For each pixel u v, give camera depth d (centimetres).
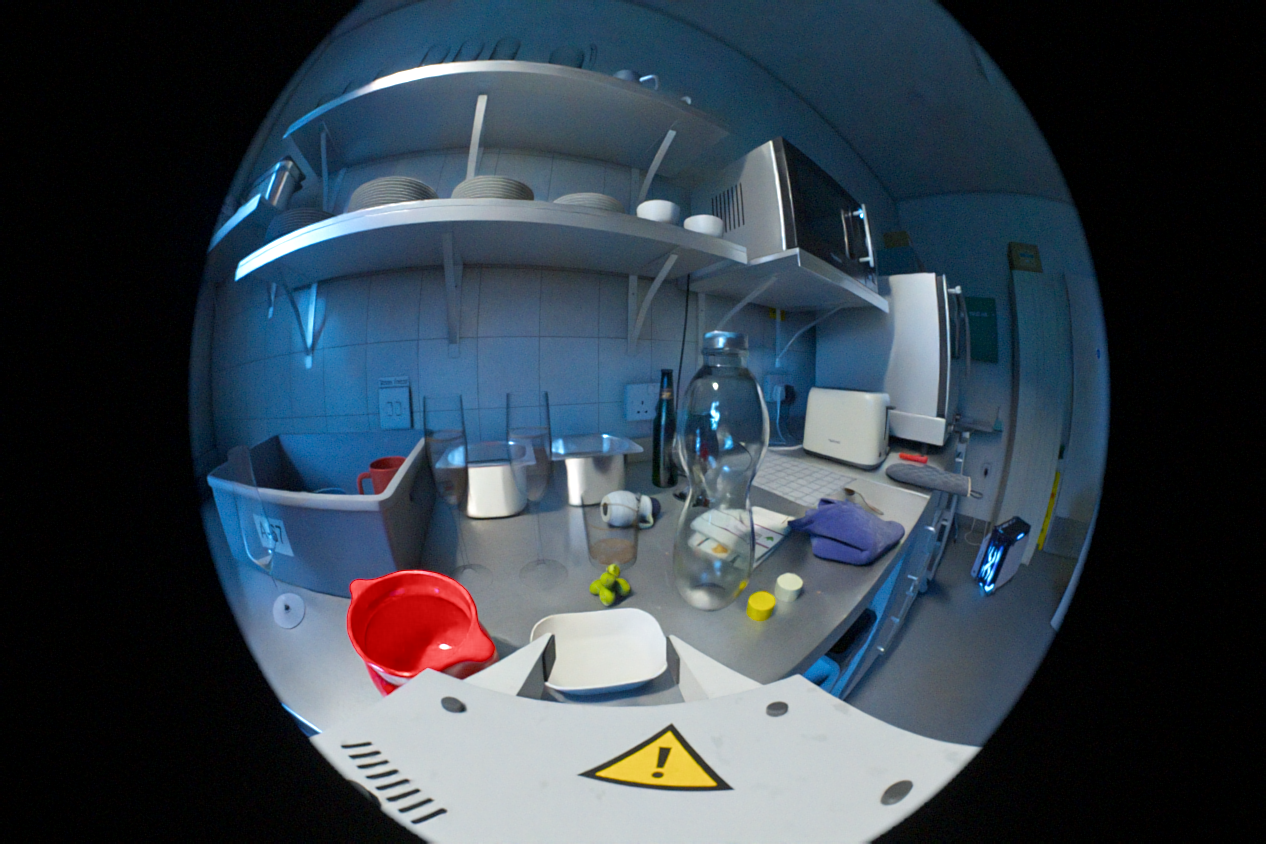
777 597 30.3
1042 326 55.7
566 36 57.3
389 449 46.3
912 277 72.0
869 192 158.2
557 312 71.4
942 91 42.0
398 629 16.1
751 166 59.6
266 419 29.4
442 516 45.0
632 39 68.2
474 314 62.1
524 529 45.8
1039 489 56.2
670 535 46.7
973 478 142.8
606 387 79.2
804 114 117.2
